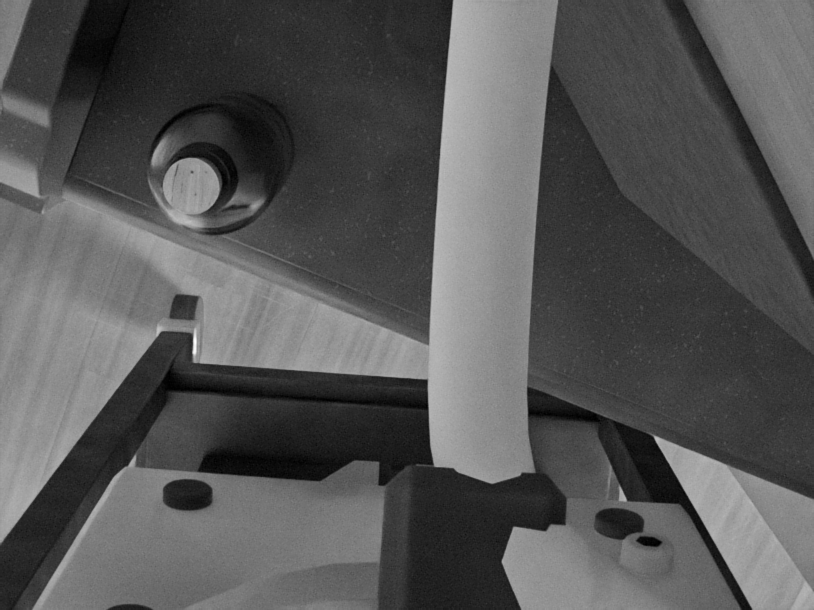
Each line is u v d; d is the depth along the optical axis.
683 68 0.200
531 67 0.078
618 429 0.917
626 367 0.445
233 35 0.419
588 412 0.996
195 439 0.985
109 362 1.199
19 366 1.200
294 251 0.436
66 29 0.366
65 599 0.120
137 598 0.121
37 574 0.622
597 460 0.989
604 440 0.954
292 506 0.148
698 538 0.147
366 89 0.423
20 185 0.403
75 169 0.429
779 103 0.194
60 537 0.667
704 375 0.446
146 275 1.179
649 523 0.150
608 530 0.145
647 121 0.273
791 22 0.191
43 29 0.367
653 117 0.261
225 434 0.984
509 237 0.081
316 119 0.425
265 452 0.988
